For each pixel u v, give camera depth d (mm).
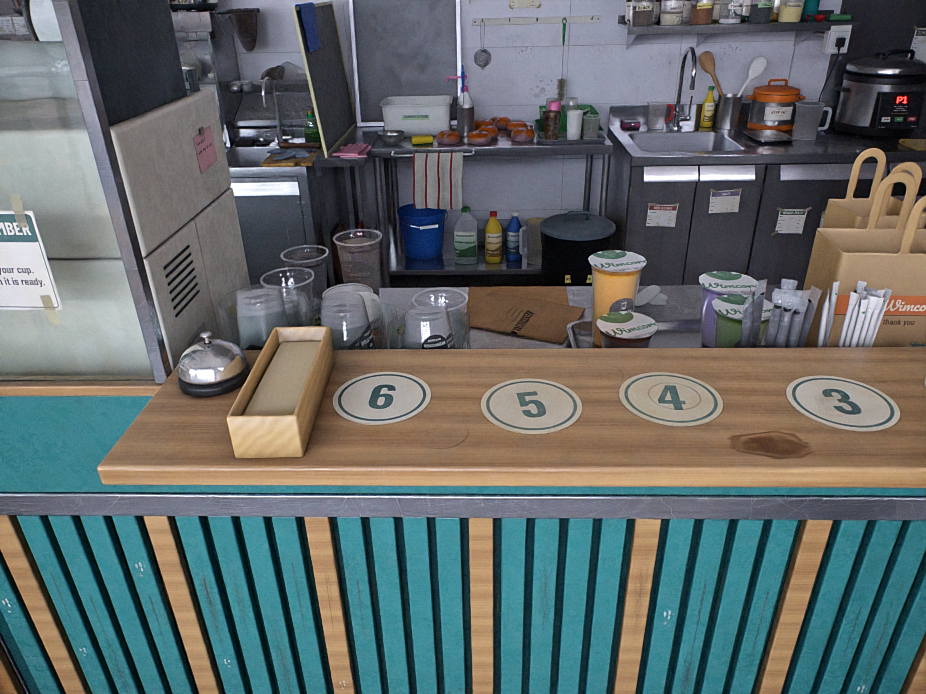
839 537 932
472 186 3793
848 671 1082
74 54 679
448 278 3921
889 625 1009
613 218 3454
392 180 3734
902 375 814
